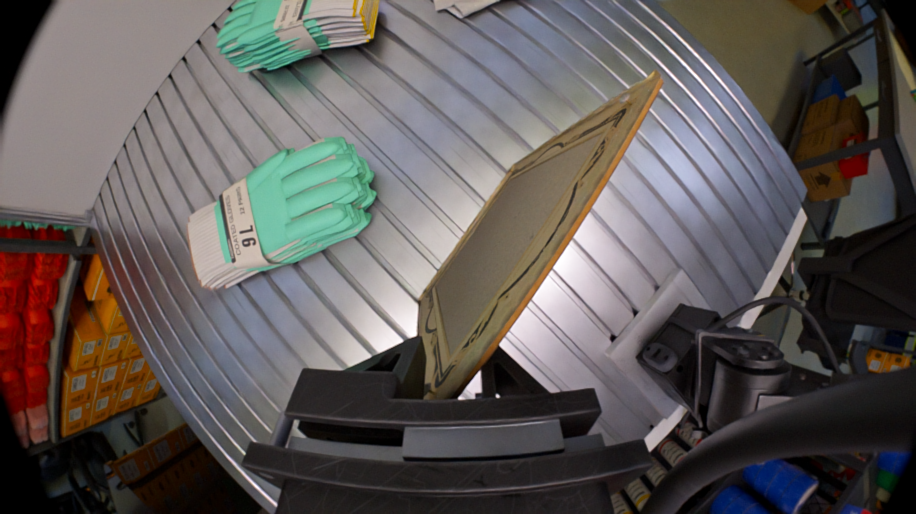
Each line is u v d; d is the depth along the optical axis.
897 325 0.320
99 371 0.605
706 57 0.349
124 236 0.350
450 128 0.350
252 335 0.345
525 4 0.353
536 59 0.350
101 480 0.654
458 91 0.361
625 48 0.350
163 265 0.348
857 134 0.689
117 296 0.348
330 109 0.362
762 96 1.201
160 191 0.357
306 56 0.341
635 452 0.055
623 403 0.341
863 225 1.178
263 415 0.343
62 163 0.237
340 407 0.069
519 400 0.071
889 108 0.406
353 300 0.345
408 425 0.067
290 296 0.346
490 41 0.361
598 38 0.359
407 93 0.350
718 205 0.345
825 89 0.910
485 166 0.347
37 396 0.315
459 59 0.350
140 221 0.350
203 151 0.351
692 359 0.252
